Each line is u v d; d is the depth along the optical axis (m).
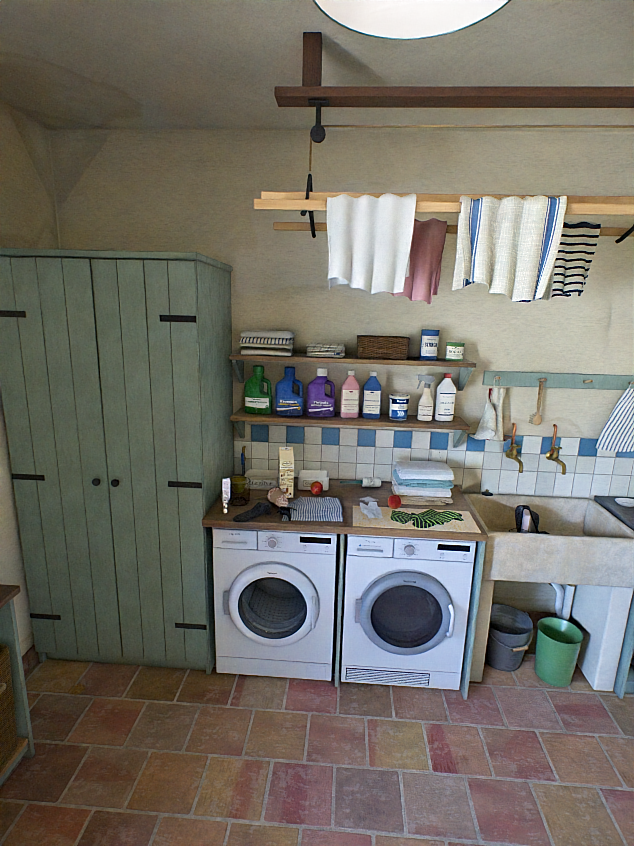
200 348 2.091
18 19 1.515
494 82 1.838
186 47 1.651
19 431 2.204
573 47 1.586
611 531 2.422
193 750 2.051
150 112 2.210
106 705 2.270
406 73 1.788
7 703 1.846
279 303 2.580
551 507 2.691
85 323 2.067
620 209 1.443
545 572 2.253
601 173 2.334
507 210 1.451
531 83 1.838
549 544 2.215
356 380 2.512
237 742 2.094
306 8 1.420
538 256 1.467
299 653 2.408
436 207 1.475
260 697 2.342
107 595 2.378
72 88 1.987
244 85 1.918
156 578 2.337
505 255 1.464
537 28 1.487
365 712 2.270
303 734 2.143
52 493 2.267
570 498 2.691
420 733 2.164
